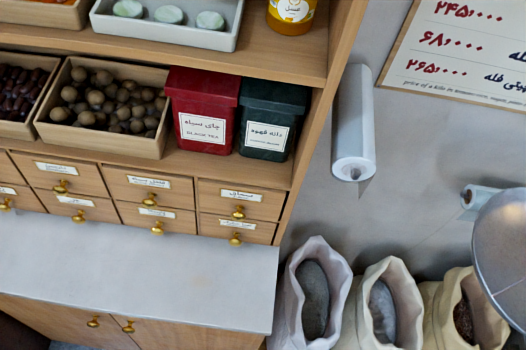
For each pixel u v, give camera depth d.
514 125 0.934
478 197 1.042
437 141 1.016
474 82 0.834
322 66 0.574
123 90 0.859
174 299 0.979
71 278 0.977
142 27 0.546
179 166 0.819
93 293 0.965
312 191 1.283
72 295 0.957
